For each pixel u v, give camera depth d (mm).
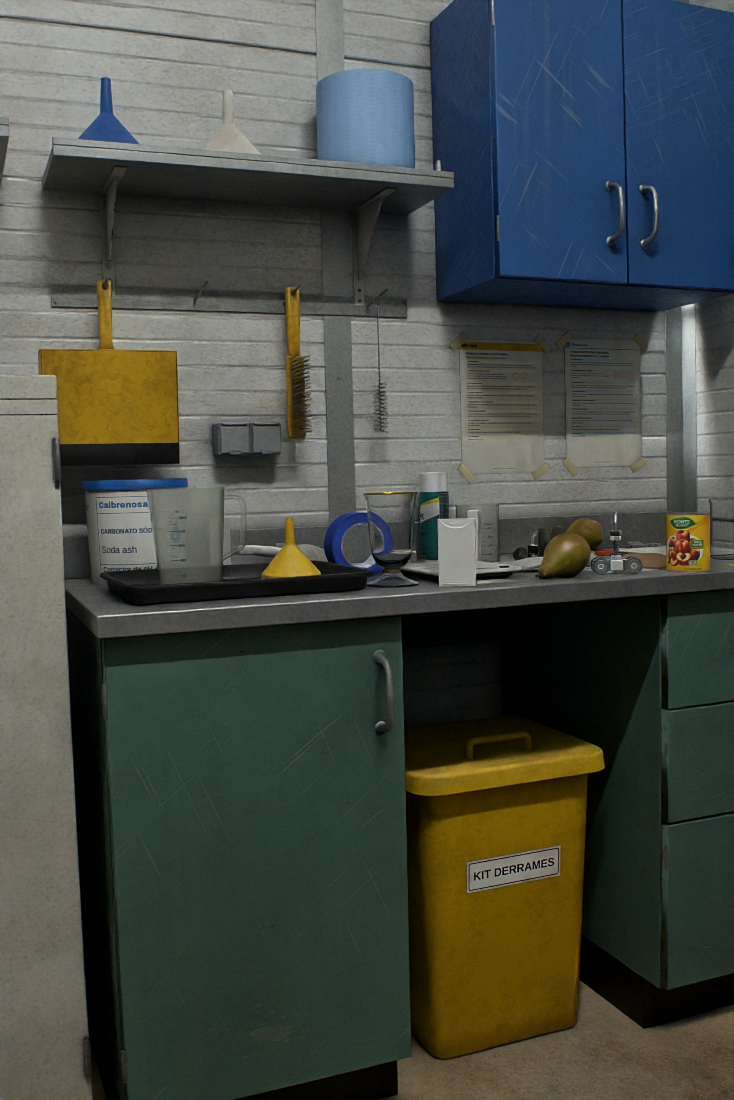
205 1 2054
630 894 1945
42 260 1967
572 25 2045
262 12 2098
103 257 2003
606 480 2459
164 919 1508
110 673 1462
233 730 1533
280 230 2136
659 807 1853
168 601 1548
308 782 1580
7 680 1481
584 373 2419
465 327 2302
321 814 1591
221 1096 1553
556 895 1888
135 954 1494
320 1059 1610
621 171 2102
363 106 1979
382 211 2203
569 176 2058
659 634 1833
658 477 2513
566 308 2395
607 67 2079
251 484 2140
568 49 2044
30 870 1505
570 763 1849
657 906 1869
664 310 2479
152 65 2023
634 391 2473
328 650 1582
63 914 1525
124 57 2004
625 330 2459
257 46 2102
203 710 1515
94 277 2004
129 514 1832
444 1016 1826
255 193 2037
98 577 1866
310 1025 1601
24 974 1508
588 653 2042
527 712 2273
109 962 1576
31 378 1473
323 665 1580
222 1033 1549
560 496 2413
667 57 2132
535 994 1892
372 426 2232
